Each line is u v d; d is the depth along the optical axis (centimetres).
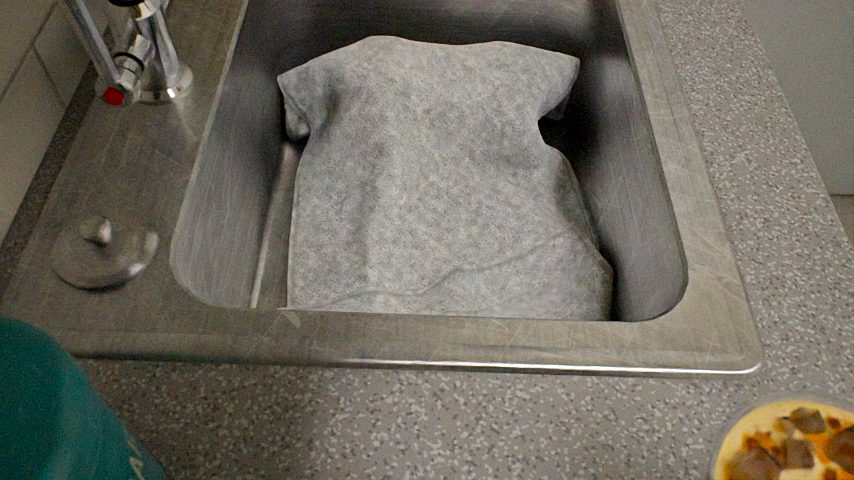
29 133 47.2
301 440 37.9
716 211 48.8
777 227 48.7
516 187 70.3
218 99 54.0
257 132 65.1
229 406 38.9
